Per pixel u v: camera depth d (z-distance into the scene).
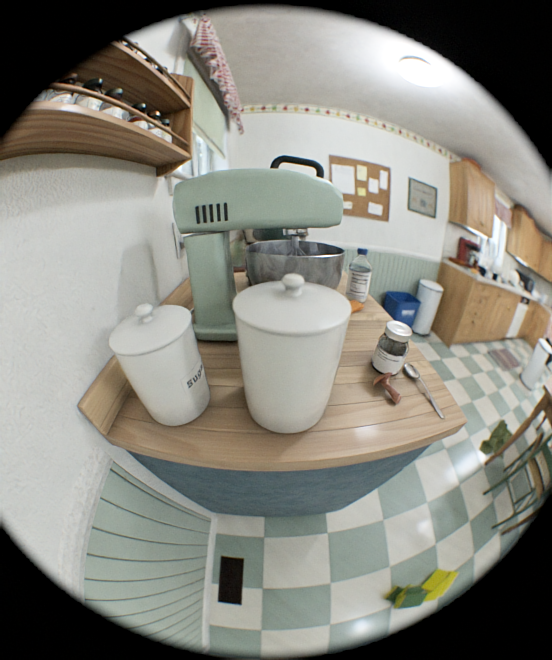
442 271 1.762
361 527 0.607
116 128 0.114
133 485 0.276
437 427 0.221
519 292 1.166
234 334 0.415
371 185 1.437
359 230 1.712
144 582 0.126
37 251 0.121
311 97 0.883
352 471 0.288
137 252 0.356
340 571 0.414
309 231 1.756
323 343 0.174
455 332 1.621
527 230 0.840
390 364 0.313
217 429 0.260
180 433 0.251
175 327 0.217
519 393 0.897
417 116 0.662
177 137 0.262
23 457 0.073
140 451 0.238
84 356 0.225
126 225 0.303
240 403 0.300
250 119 1.142
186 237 0.346
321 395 0.221
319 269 0.330
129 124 0.125
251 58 0.381
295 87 0.748
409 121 0.809
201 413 0.279
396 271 1.910
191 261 0.373
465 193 1.047
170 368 0.213
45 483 0.089
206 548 0.505
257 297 0.208
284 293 0.207
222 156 0.962
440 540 0.347
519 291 1.167
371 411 0.272
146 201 0.351
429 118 0.593
